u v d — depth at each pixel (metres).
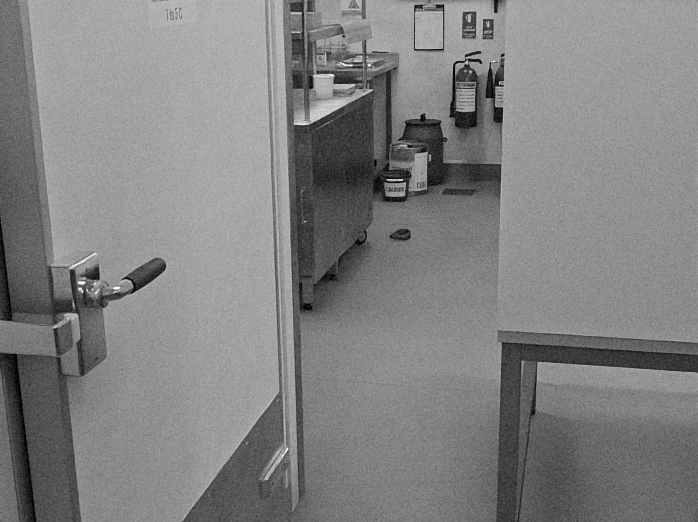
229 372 2.115
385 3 7.373
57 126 1.377
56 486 1.466
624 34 1.918
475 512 2.893
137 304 1.656
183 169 1.816
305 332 4.374
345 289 4.965
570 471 3.122
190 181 1.852
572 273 2.072
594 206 2.023
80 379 1.478
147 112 1.656
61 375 1.420
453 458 3.217
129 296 1.625
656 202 1.994
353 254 5.586
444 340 4.254
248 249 2.194
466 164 7.563
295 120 4.431
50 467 1.459
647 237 2.017
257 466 2.330
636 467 3.141
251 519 2.307
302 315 4.594
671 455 3.215
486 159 7.520
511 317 2.129
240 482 2.216
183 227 1.830
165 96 1.723
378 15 7.409
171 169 1.764
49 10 1.341
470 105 7.265
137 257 1.647
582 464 3.165
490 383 3.801
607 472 3.112
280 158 2.614
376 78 7.545
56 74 1.367
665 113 1.942
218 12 1.946
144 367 1.696
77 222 1.445
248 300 2.212
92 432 1.524
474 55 7.326
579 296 2.083
